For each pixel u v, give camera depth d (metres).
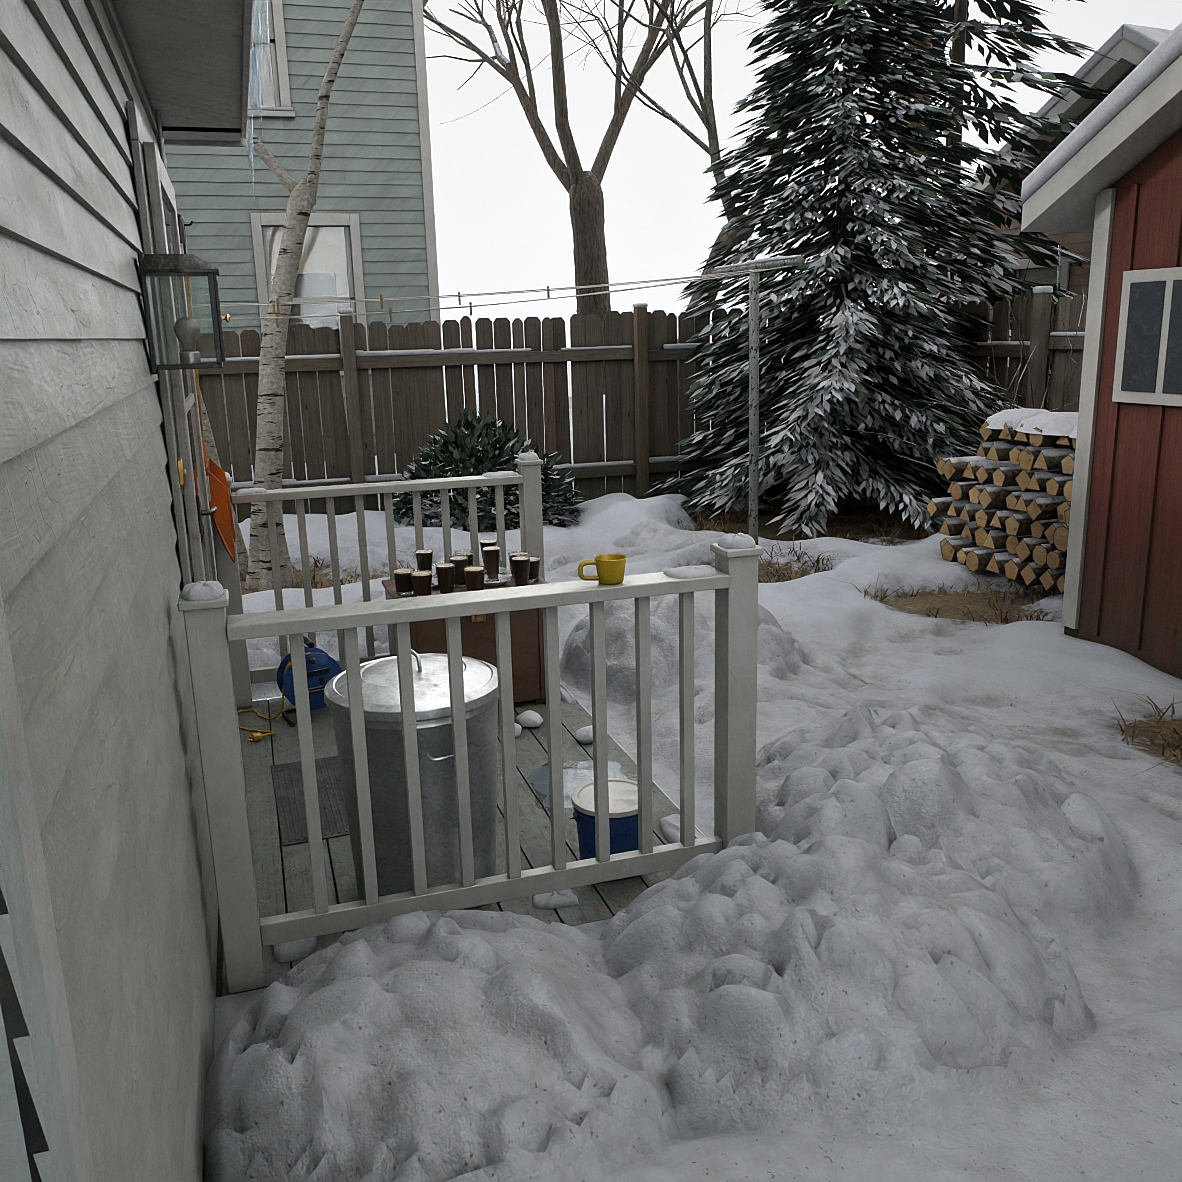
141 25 2.788
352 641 2.524
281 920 2.623
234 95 3.620
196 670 2.399
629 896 2.989
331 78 6.185
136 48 3.006
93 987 1.121
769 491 9.588
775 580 6.224
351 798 2.850
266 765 3.972
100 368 1.677
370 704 2.714
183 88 3.500
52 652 1.052
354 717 2.566
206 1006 2.348
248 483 8.139
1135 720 3.985
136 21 2.752
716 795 2.985
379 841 2.822
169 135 4.297
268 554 6.565
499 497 4.777
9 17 1.183
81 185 1.637
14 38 1.186
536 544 4.850
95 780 1.232
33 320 1.134
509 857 2.777
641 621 2.749
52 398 1.213
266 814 3.564
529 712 4.284
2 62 1.145
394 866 2.829
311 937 2.783
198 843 2.604
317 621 2.449
